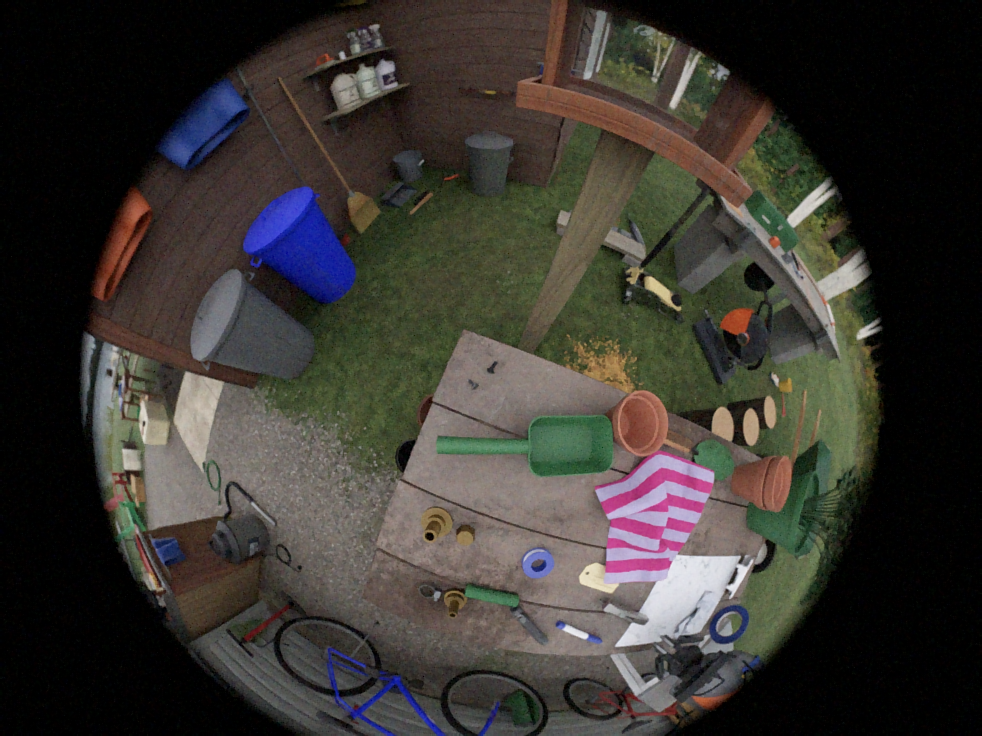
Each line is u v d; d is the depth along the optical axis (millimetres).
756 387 1223
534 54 523
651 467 301
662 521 252
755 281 1042
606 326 1323
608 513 288
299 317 1360
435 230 1502
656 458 309
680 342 1304
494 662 832
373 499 1105
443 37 442
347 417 1206
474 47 528
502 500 330
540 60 560
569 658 817
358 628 879
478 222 1517
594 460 325
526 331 1013
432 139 1411
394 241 1486
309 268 1007
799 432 686
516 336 1306
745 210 683
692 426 348
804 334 831
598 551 305
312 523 1055
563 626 258
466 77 790
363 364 1275
